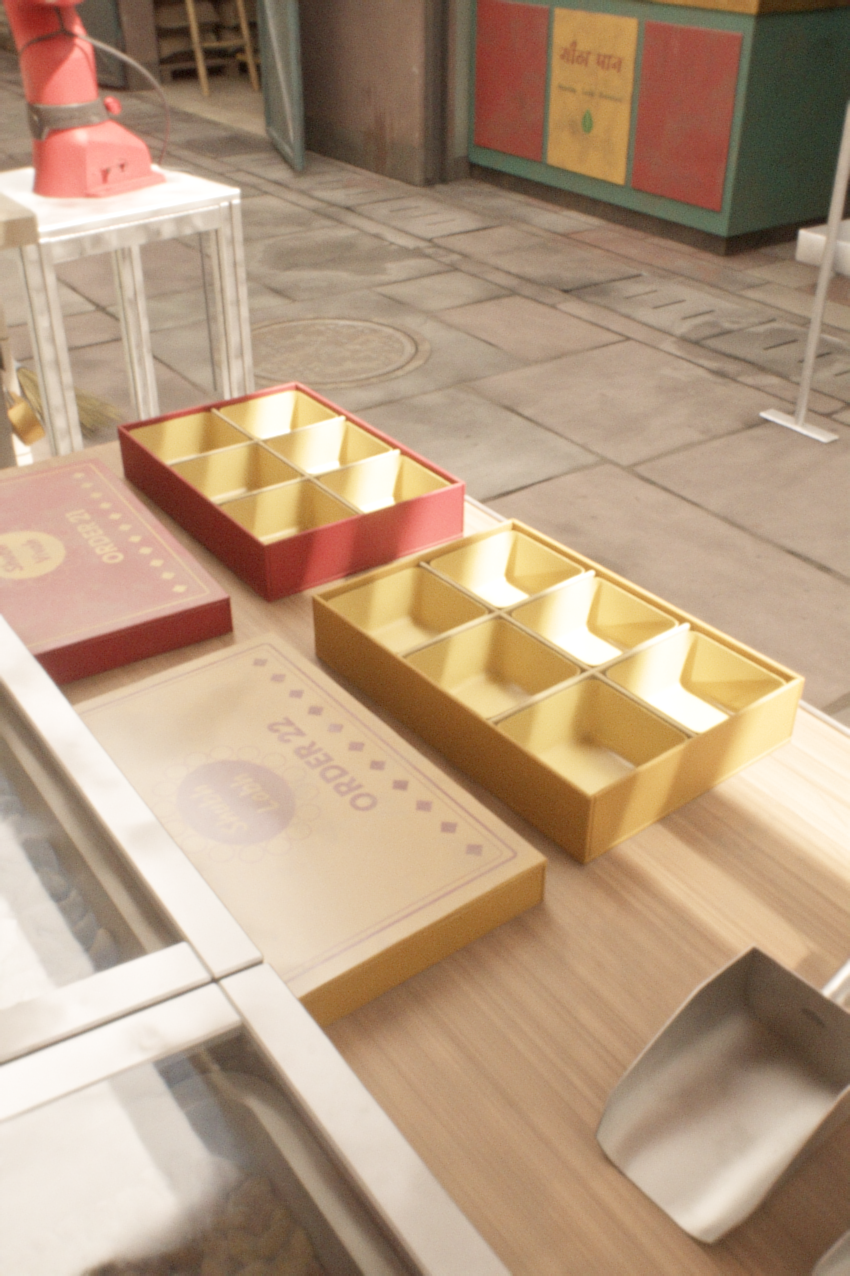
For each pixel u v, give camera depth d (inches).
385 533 34.84
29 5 73.56
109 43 291.57
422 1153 19.36
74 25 75.22
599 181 189.07
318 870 23.17
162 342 144.06
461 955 22.84
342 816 24.46
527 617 30.53
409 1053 20.98
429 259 173.49
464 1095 20.27
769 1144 19.43
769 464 115.64
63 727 18.52
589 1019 21.59
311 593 33.97
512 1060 20.86
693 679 29.78
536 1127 19.75
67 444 78.19
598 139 186.00
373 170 220.88
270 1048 13.51
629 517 106.45
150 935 15.80
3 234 54.23
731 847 25.33
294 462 39.67
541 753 27.48
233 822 24.31
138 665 30.96
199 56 285.50
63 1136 13.64
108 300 157.69
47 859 18.00
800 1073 20.59
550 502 108.85
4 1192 12.75
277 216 193.96
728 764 26.85
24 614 30.91
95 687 30.14
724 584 96.66
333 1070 13.34
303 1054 13.49
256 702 27.73
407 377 134.50
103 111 77.08
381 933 21.82
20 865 18.63
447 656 29.24
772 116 166.61
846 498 109.63
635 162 181.24
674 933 23.31
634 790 24.78
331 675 30.60
